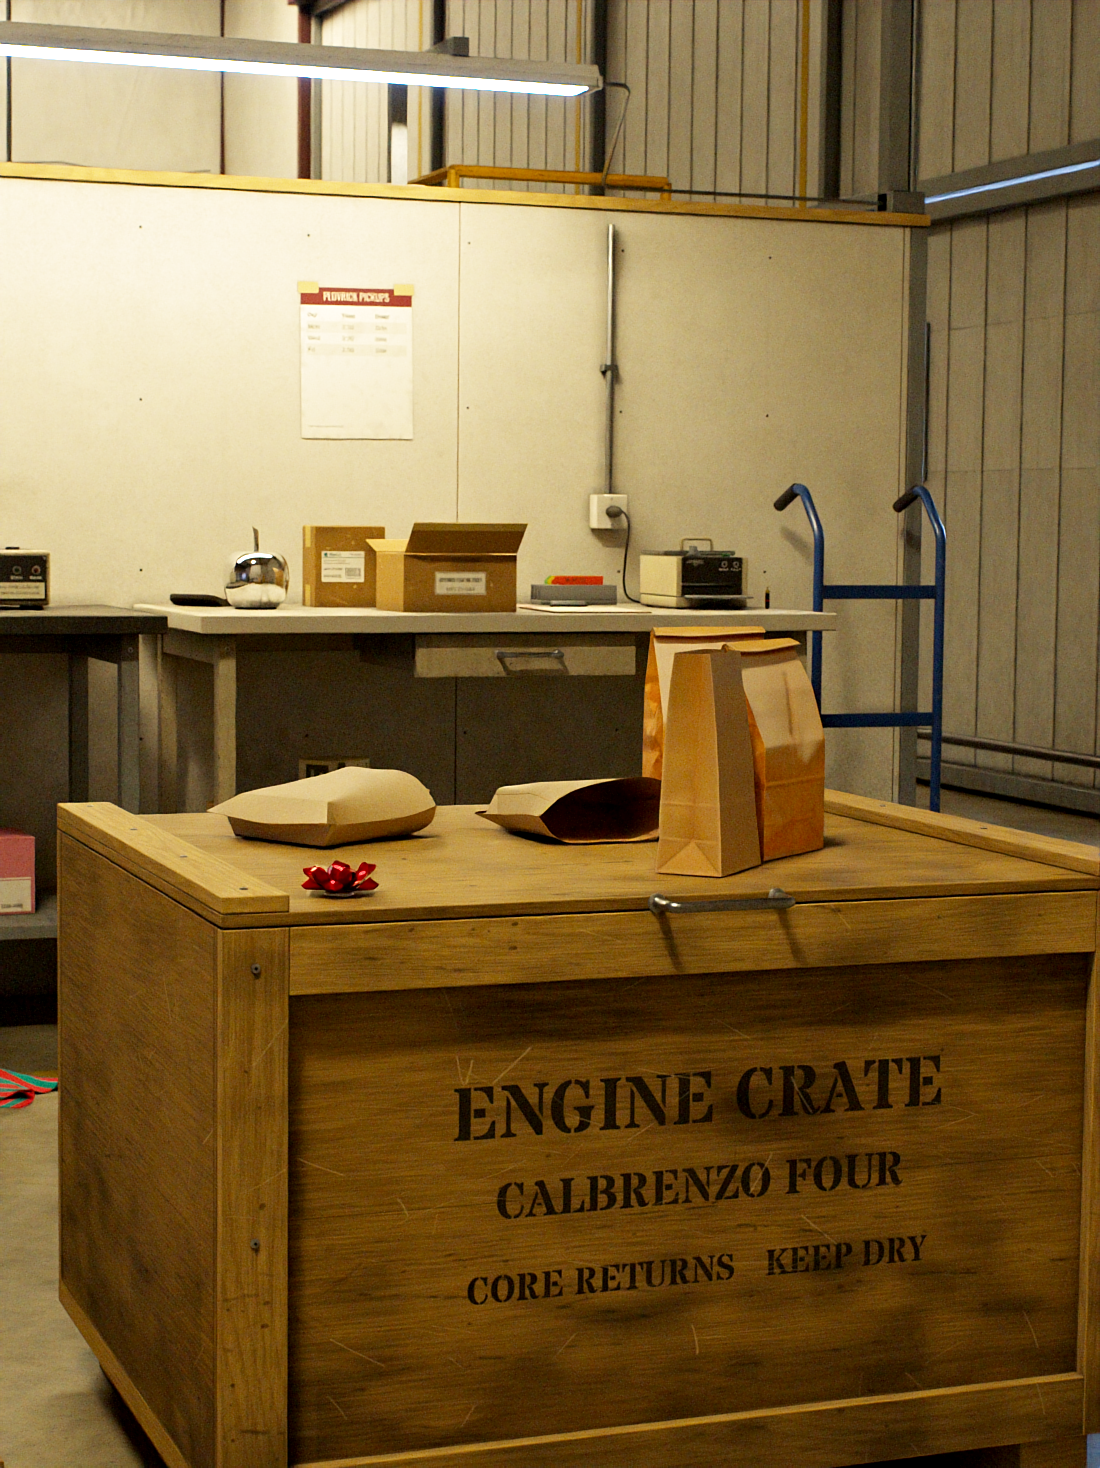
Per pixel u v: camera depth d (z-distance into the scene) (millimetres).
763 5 12952
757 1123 2887
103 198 6171
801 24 12569
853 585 6594
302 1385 2726
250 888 2700
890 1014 2935
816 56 12428
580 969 2780
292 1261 2712
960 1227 2987
